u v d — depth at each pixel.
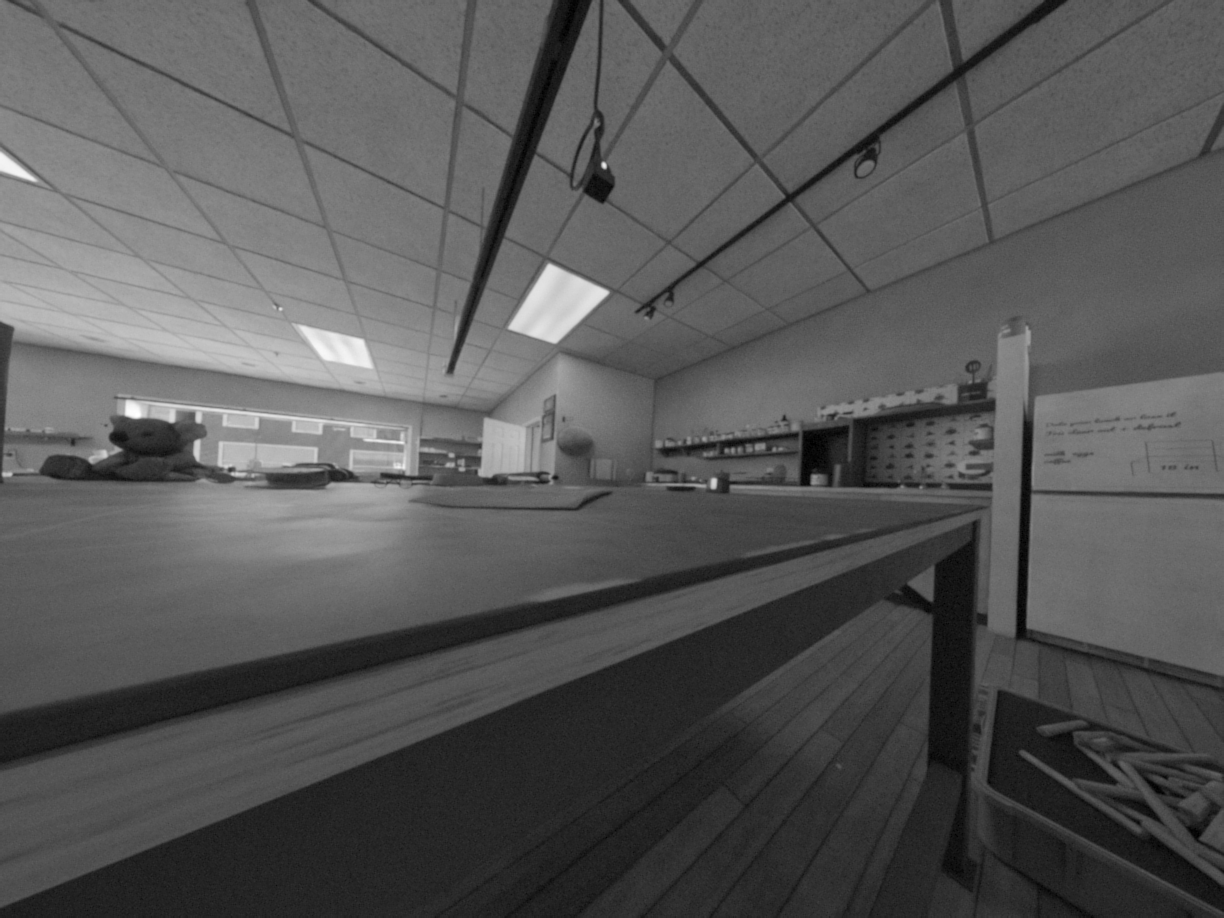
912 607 1.705
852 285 2.287
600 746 0.079
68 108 1.294
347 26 1.041
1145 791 0.518
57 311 2.968
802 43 1.048
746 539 0.123
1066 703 0.953
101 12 1.020
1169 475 1.086
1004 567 1.396
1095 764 0.613
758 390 3.098
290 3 0.990
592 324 2.949
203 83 1.199
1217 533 1.017
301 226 1.876
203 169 1.539
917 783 0.679
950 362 1.985
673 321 2.855
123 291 2.608
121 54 1.125
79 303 2.815
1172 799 0.513
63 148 1.456
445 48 1.084
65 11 1.020
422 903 0.057
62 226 1.925
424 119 1.300
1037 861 0.509
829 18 0.991
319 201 1.707
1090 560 1.205
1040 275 1.710
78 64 1.153
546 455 3.795
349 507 0.208
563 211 1.725
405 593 0.056
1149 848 0.469
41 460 3.833
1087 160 1.391
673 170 1.484
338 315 2.906
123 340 3.592
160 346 3.739
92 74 1.184
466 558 0.082
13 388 3.719
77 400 3.967
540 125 0.860
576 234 1.883
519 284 2.376
